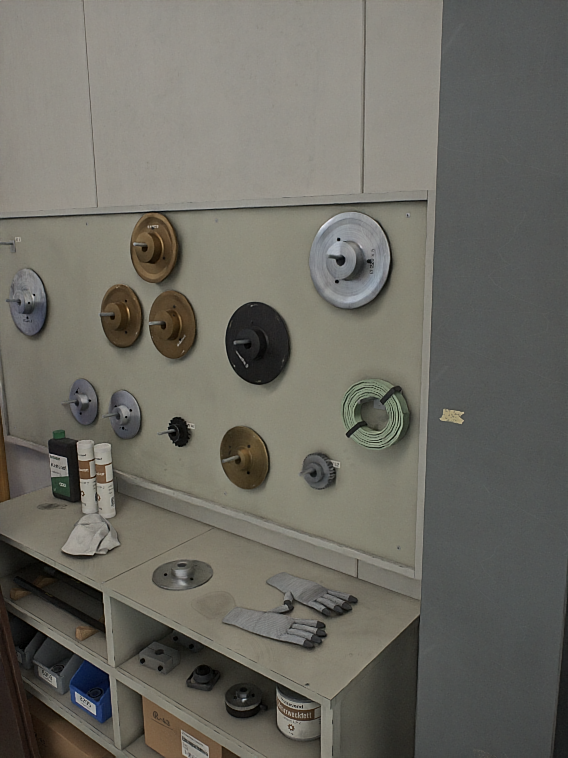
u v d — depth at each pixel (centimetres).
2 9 226.5
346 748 139.8
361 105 149.8
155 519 211.2
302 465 171.5
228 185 178.2
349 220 151.7
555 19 95.3
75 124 213.4
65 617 202.1
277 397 175.9
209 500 200.0
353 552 167.8
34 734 204.1
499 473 112.9
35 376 248.3
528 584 113.3
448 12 104.5
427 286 142.3
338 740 134.0
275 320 170.5
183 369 196.8
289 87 160.7
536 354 105.5
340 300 155.6
